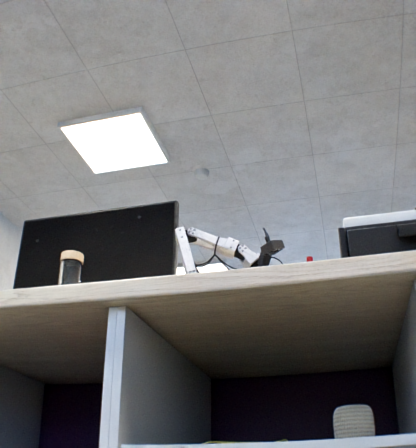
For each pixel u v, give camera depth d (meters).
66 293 1.047
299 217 4.705
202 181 4.210
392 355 1.393
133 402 1.021
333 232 4.950
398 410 1.396
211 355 1.376
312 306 1.043
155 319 1.119
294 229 4.904
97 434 1.636
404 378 1.201
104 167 3.972
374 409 1.464
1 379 1.530
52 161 3.973
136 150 3.783
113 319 1.040
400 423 1.362
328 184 4.227
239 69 3.128
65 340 1.275
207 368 1.505
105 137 3.650
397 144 3.742
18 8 2.705
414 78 3.144
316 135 3.676
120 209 1.708
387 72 3.110
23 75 3.160
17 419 1.576
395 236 0.999
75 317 1.117
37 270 1.686
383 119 3.502
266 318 1.108
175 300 1.016
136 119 3.481
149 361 1.134
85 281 1.621
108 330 1.032
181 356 1.361
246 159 3.943
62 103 3.396
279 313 1.080
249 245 5.202
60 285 1.060
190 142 3.767
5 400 1.533
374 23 2.781
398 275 0.907
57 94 3.319
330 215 4.668
